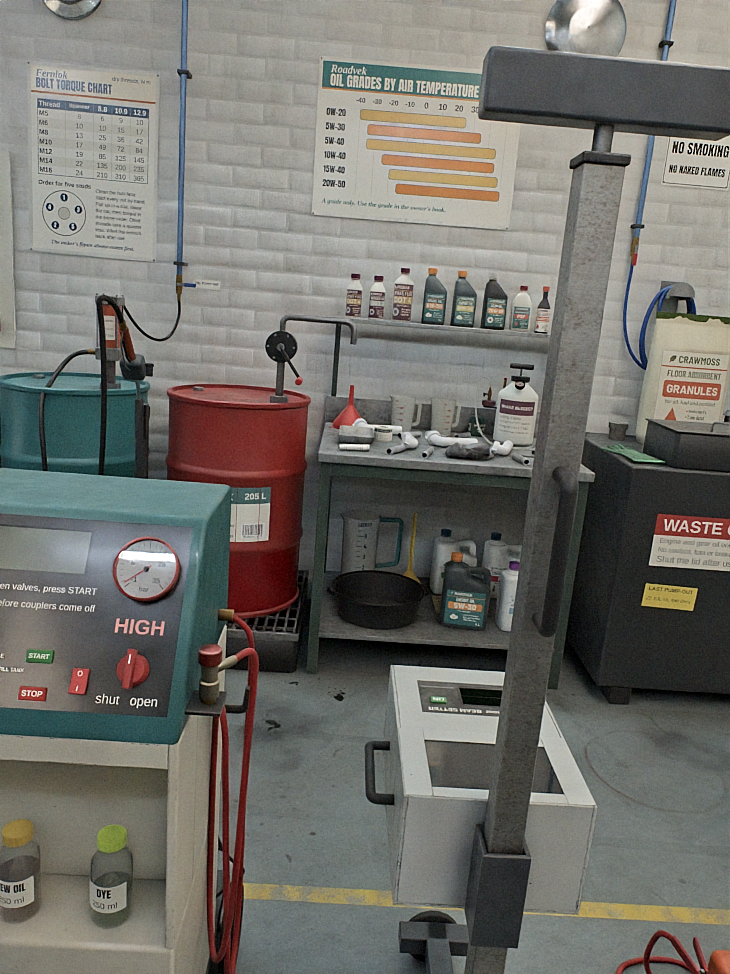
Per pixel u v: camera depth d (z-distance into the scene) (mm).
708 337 3140
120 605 1064
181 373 3424
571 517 918
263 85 3147
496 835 1087
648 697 2994
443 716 1369
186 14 3019
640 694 3014
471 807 1144
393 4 3084
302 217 3273
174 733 1015
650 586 2805
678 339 3127
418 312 3377
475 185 3248
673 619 2838
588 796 1170
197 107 3163
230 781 2270
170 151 3202
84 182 3220
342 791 2266
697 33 3128
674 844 2153
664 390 3146
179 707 1026
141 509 1128
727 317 3149
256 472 2886
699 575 2798
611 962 1738
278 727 2571
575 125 892
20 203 3241
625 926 1845
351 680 2936
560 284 937
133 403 2975
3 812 1185
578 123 882
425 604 3283
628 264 3342
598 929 1829
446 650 3262
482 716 1380
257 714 2644
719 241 3325
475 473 2761
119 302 2855
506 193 3258
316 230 3287
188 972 1247
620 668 2883
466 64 3142
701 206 3290
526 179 3251
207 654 1032
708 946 1805
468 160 3224
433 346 3414
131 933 1118
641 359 3394
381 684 2924
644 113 862
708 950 1794
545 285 3358
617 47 3111
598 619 2930
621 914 1881
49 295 3334
